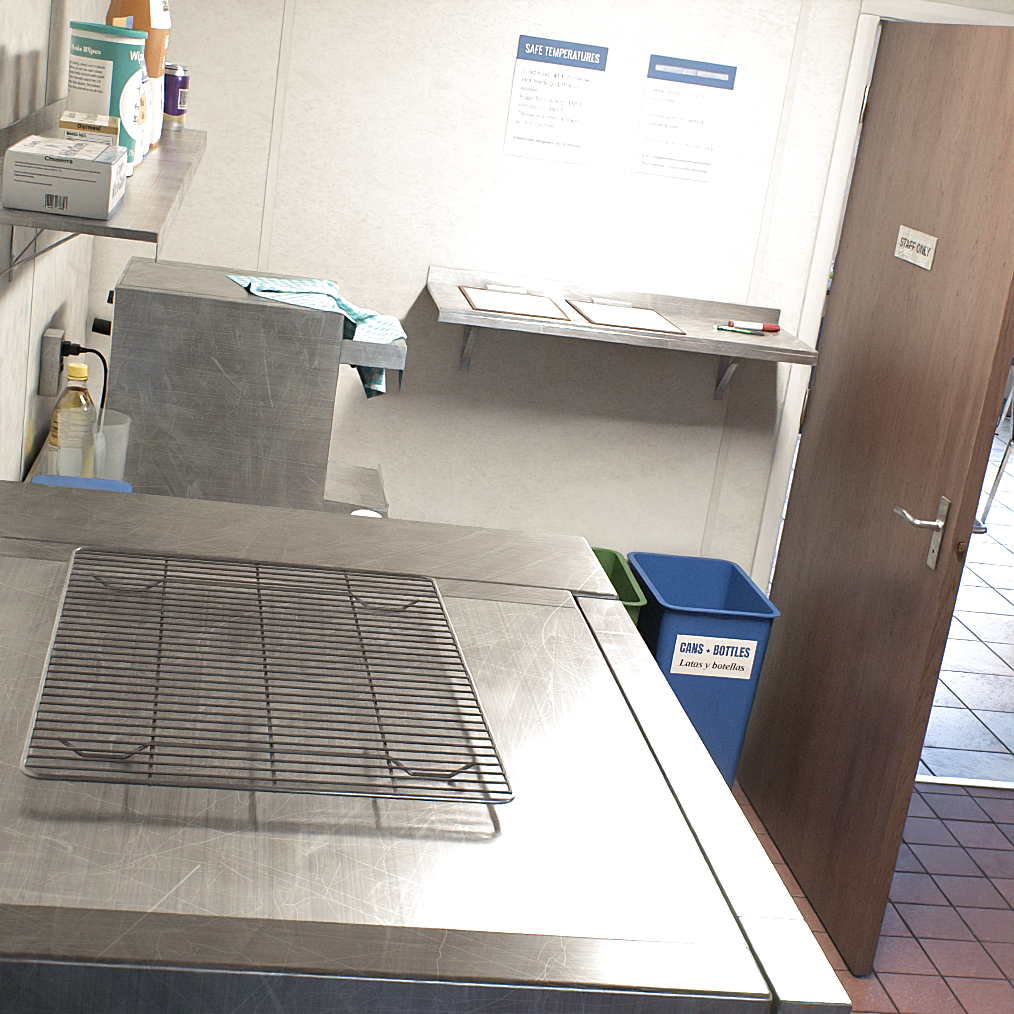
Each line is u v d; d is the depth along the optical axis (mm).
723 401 4272
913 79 3813
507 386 4185
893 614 3621
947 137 3592
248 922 870
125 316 3036
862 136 4098
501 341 4150
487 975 854
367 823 996
